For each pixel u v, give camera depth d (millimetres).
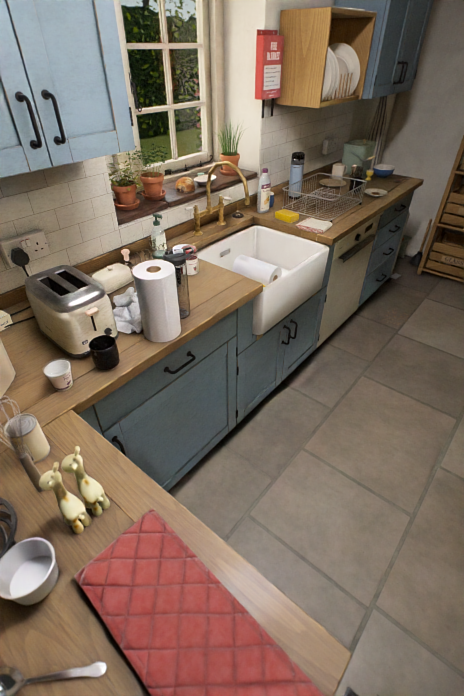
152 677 569
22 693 570
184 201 1873
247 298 1488
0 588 639
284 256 2108
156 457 1521
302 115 2328
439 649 1352
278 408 2240
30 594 630
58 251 1465
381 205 2274
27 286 1155
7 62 861
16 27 849
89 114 1052
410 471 1910
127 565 687
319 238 1939
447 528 1686
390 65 2294
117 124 1116
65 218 1434
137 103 1755
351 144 2684
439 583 1516
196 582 668
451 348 2678
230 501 1785
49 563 704
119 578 670
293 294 1802
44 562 705
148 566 687
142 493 820
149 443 1443
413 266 3662
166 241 1865
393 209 2556
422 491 1825
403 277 3489
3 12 823
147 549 709
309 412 2215
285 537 1655
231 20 1910
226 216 2134
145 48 1733
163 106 1923
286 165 2407
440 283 3403
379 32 2084
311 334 2326
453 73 2958
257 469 1920
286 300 1770
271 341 1922
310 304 2101
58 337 1153
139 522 752
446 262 3336
